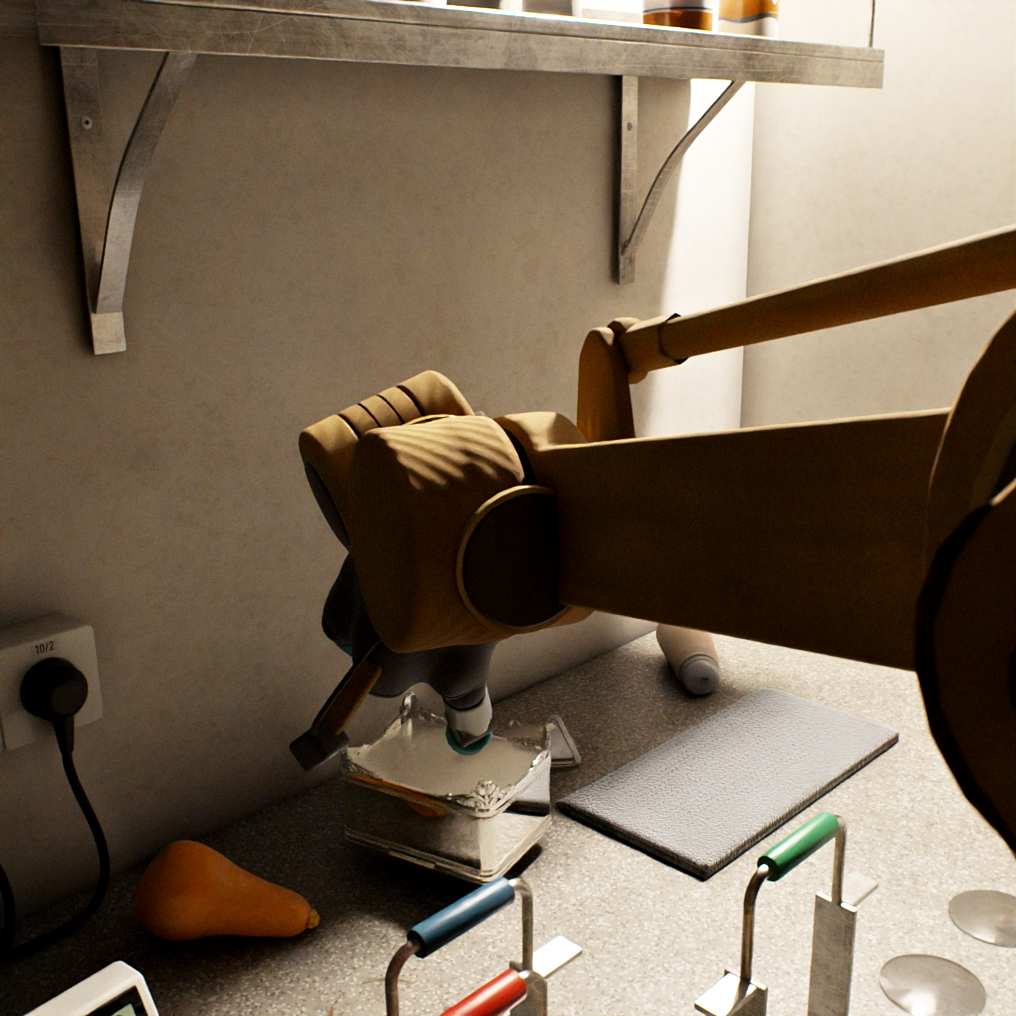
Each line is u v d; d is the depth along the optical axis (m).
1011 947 0.809
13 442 0.795
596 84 1.127
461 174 1.029
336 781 1.040
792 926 0.835
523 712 1.163
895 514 0.256
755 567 0.308
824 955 0.652
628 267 1.194
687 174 1.252
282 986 0.784
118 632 0.878
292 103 0.896
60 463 0.821
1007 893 0.864
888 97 1.204
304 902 0.830
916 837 0.940
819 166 1.273
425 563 0.407
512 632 0.425
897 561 0.257
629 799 0.983
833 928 0.644
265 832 0.963
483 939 0.827
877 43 1.200
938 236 1.199
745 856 0.919
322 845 0.944
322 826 0.971
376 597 0.453
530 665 1.224
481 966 0.800
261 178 0.890
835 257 1.282
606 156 1.157
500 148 1.056
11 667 0.782
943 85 1.164
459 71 1.005
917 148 1.195
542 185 1.102
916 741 1.093
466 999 0.482
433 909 0.861
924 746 1.083
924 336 1.232
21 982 0.792
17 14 0.625
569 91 1.103
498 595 0.416
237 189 0.877
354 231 0.960
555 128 1.100
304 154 0.913
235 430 0.916
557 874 0.900
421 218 1.007
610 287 1.198
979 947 0.810
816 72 1.012
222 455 0.912
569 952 0.603
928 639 0.140
